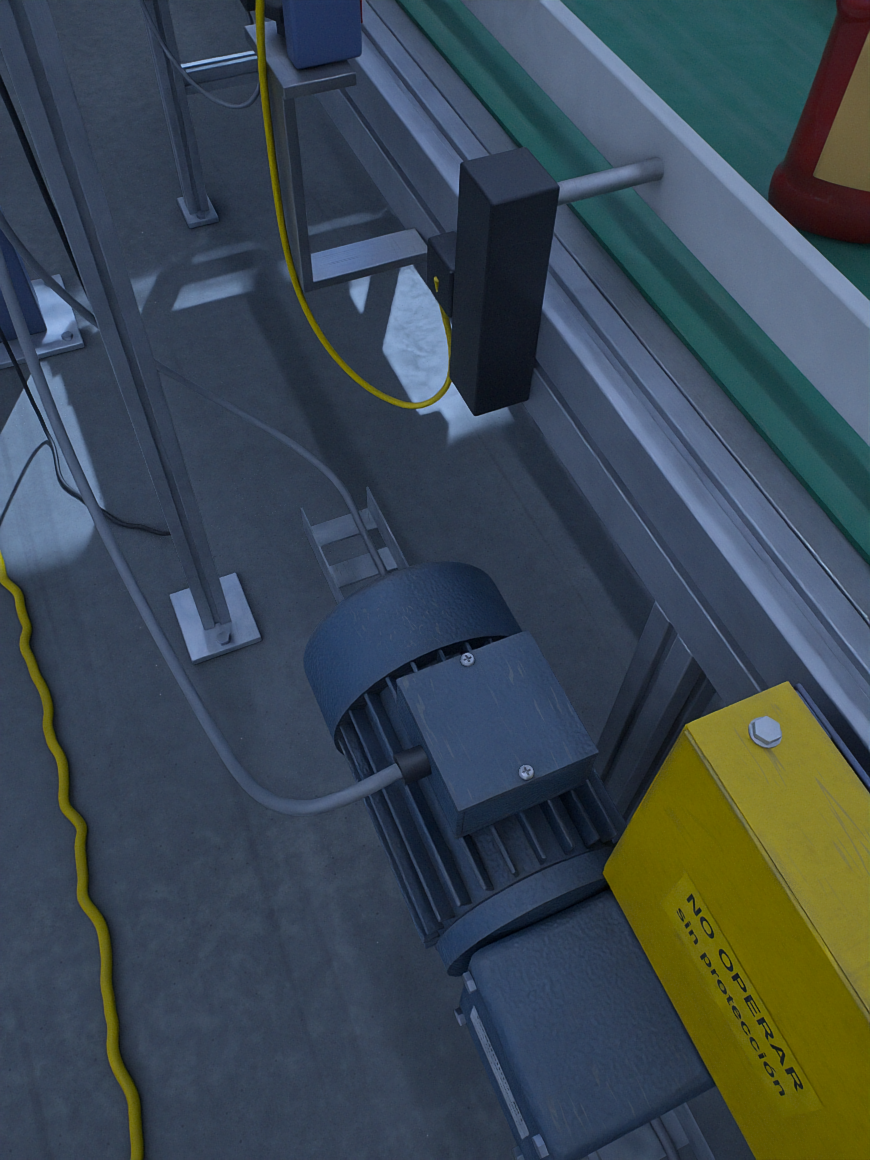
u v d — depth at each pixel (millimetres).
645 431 500
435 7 737
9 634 1332
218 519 1453
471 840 546
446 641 596
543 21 588
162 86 1641
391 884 1150
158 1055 1040
